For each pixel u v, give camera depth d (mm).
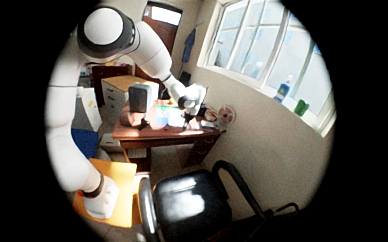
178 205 409
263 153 514
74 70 86
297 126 320
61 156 72
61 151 77
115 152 980
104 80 953
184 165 1065
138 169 859
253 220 246
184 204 422
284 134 393
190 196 472
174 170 1090
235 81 754
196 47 1444
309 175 205
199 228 317
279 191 346
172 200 425
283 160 377
